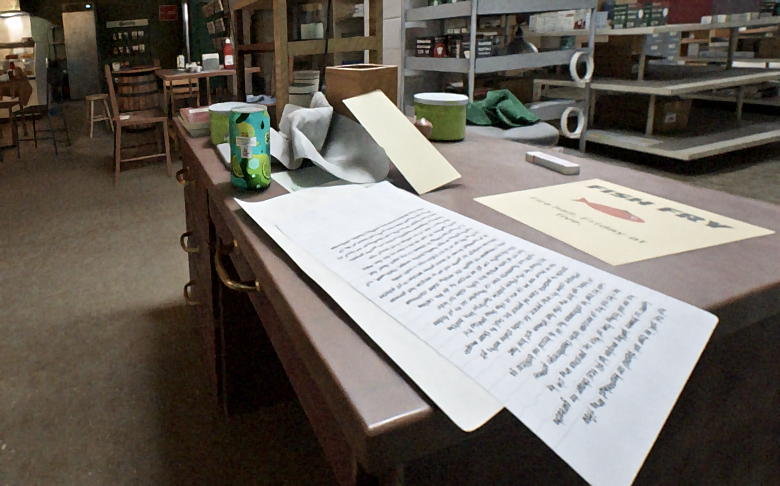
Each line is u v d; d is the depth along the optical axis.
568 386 0.194
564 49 1.953
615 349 0.212
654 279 0.265
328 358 0.229
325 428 0.272
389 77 0.590
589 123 2.494
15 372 1.059
